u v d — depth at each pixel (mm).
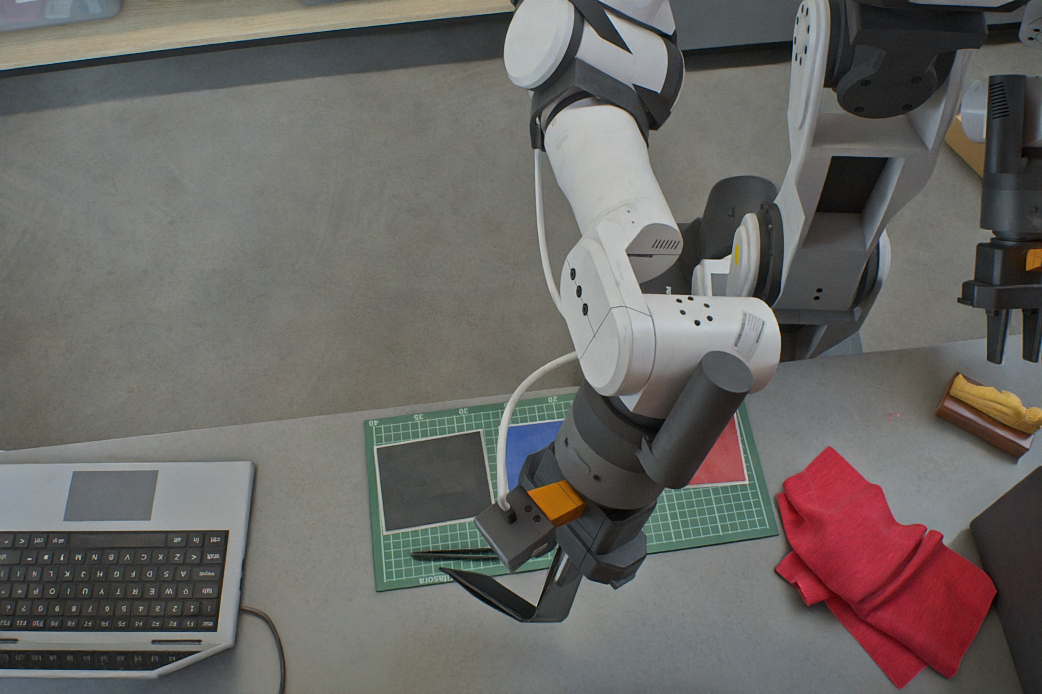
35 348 1987
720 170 2164
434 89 2298
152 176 2195
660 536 987
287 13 2152
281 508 1014
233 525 989
